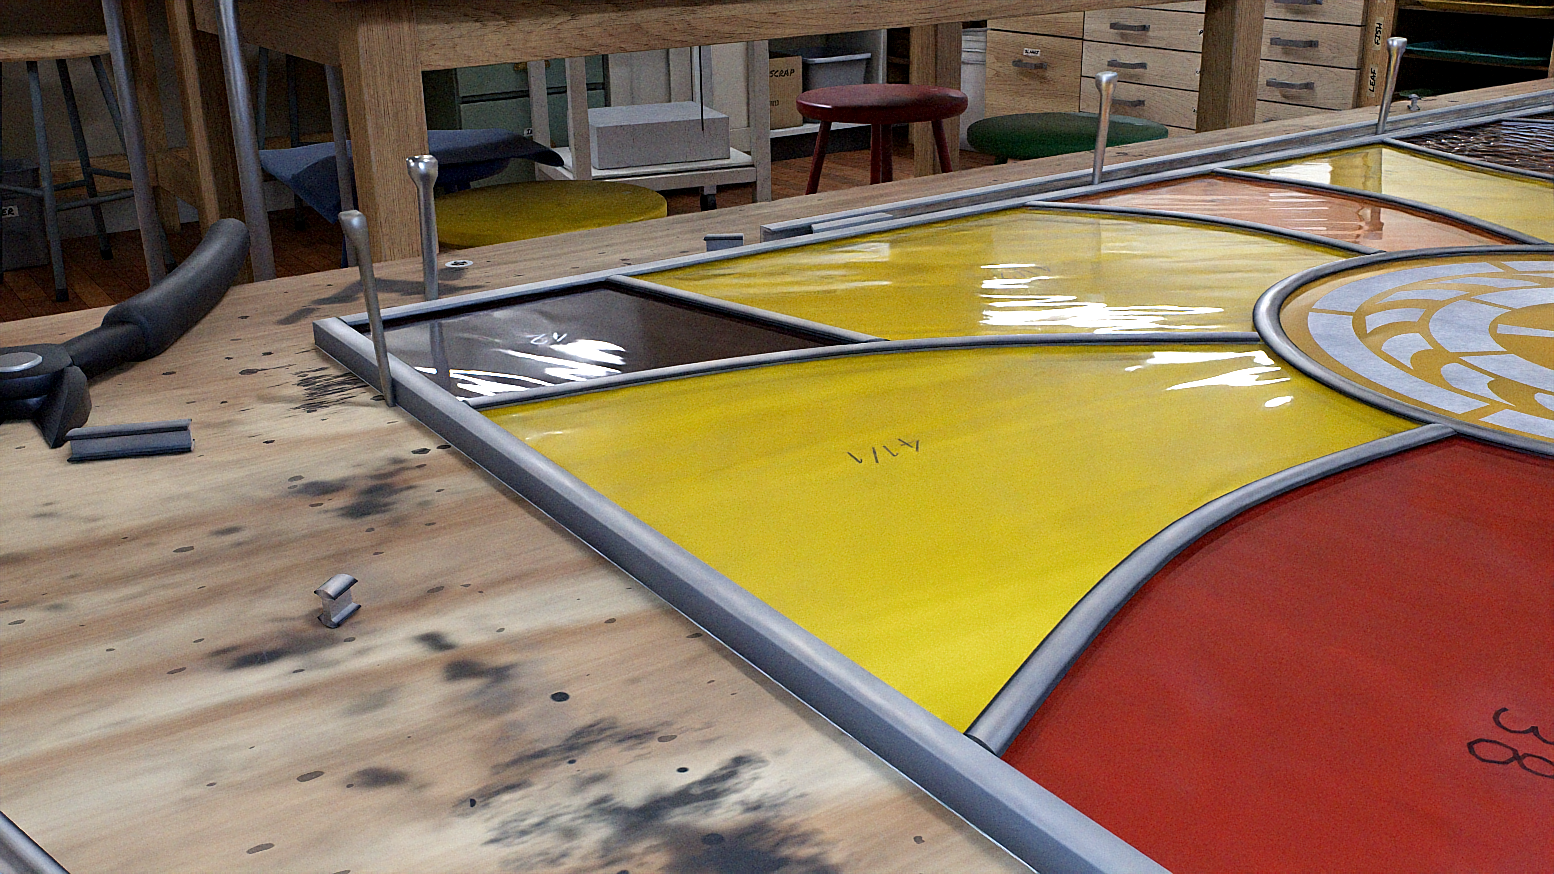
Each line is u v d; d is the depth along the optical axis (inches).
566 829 7.28
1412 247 17.12
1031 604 9.04
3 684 8.70
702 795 7.49
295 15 72.35
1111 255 17.04
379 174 66.85
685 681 8.59
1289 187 20.38
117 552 10.40
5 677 8.78
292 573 10.03
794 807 7.41
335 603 9.30
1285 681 8.13
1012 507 10.41
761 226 18.41
